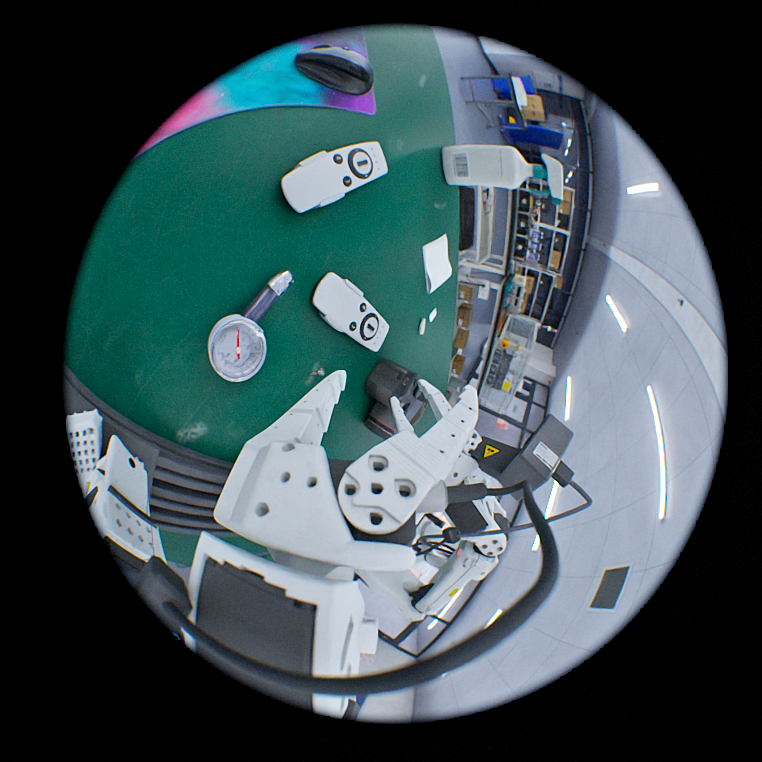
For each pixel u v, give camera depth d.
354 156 0.132
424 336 0.477
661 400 0.590
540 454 0.083
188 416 0.120
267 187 0.106
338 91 0.068
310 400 0.090
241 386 0.168
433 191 0.285
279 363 0.200
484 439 0.158
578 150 1.827
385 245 0.259
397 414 0.182
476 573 0.113
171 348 0.094
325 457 0.054
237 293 0.134
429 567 5.604
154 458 0.069
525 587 1.171
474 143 1.493
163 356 0.088
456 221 0.396
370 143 0.136
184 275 0.085
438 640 1.406
